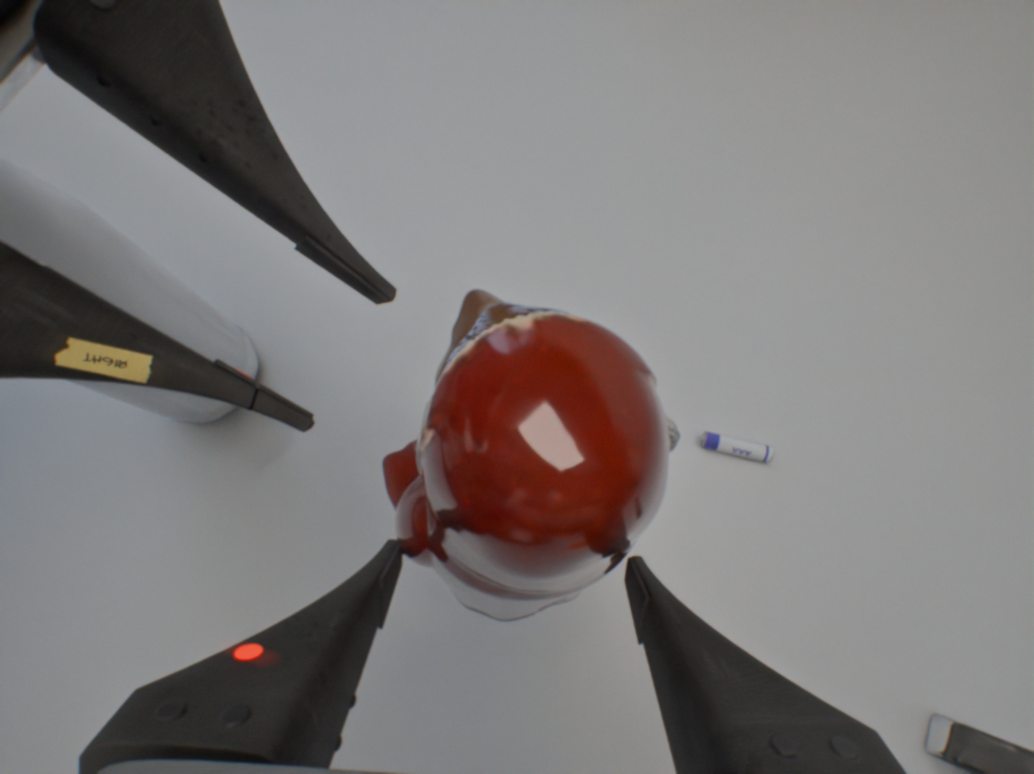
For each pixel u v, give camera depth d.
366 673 0.319
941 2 0.450
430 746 0.310
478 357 0.094
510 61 0.429
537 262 0.386
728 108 0.420
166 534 0.338
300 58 0.429
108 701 0.314
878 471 0.351
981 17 0.447
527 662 0.322
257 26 0.437
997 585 0.334
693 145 0.411
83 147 0.407
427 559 0.148
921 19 0.445
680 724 0.112
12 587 0.329
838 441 0.356
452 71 0.426
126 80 0.103
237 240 0.388
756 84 0.426
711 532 0.341
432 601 0.330
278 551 0.336
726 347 0.371
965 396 0.364
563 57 0.431
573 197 0.399
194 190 0.398
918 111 0.422
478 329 0.104
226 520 0.340
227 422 0.356
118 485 0.345
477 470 0.089
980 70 0.433
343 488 0.346
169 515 0.341
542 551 0.092
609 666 0.321
